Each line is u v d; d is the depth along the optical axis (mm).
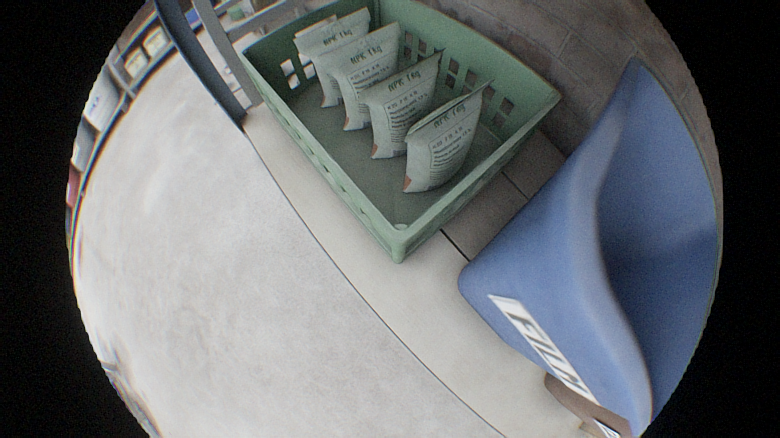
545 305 112
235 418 442
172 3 143
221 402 455
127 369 401
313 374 505
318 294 565
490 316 298
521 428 317
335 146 478
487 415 333
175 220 617
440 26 369
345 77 349
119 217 620
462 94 528
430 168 360
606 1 157
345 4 383
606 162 74
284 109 275
